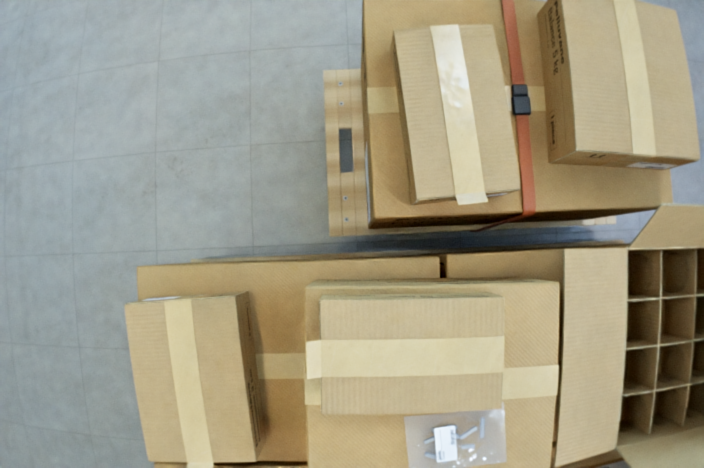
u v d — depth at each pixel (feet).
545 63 2.889
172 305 2.704
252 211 4.876
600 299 2.522
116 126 4.920
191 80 4.927
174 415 2.688
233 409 2.687
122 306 4.856
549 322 2.395
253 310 3.064
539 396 2.380
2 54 4.973
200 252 4.867
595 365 2.505
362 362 2.116
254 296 3.067
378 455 2.381
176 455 2.680
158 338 2.704
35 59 4.962
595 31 2.522
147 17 4.959
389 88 2.947
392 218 3.028
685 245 2.565
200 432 2.679
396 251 4.381
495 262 3.061
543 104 2.936
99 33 4.960
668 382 2.750
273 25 4.939
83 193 4.899
